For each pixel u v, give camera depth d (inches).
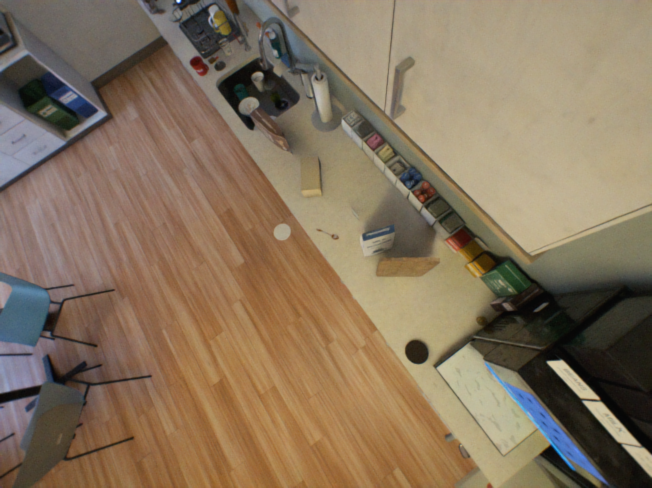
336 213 57.90
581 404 26.34
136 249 101.28
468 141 17.19
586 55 9.66
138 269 98.95
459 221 49.50
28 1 95.52
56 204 111.94
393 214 56.17
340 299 86.54
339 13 20.35
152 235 101.96
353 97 57.86
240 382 83.90
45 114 106.15
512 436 41.10
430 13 13.89
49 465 61.44
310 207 59.07
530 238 17.85
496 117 14.37
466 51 13.50
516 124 13.64
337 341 83.31
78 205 110.30
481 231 47.97
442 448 72.64
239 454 78.68
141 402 86.26
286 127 65.50
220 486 77.17
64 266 103.48
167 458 80.93
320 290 88.14
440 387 46.84
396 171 55.18
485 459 43.37
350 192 58.76
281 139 59.40
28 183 117.01
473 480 46.32
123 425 85.13
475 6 11.82
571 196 13.51
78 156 117.31
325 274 89.32
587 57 9.67
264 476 76.39
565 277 37.41
